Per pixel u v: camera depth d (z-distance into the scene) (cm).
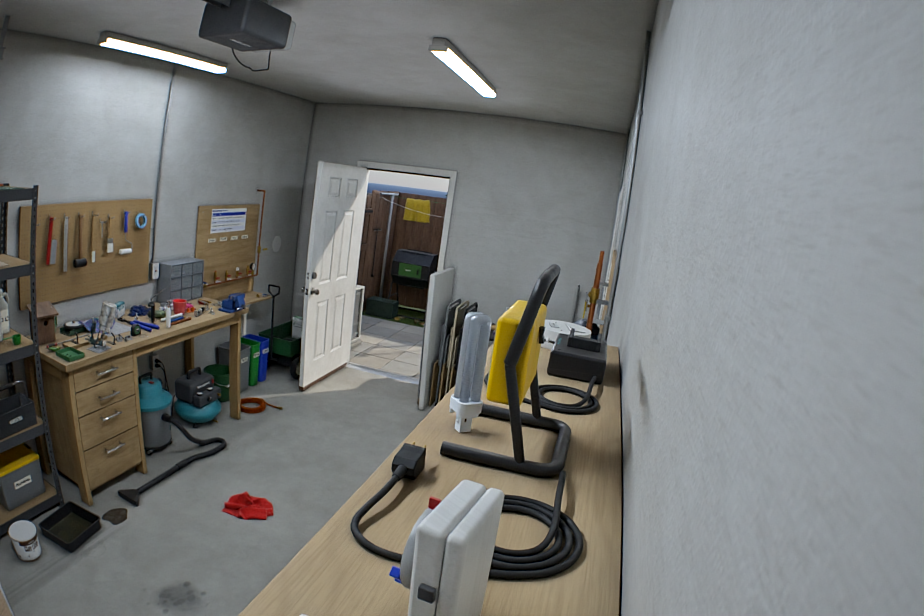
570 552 45.5
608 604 38.5
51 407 243.0
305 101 512.8
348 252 531.1
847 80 13.7
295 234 556.1
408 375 579.2
